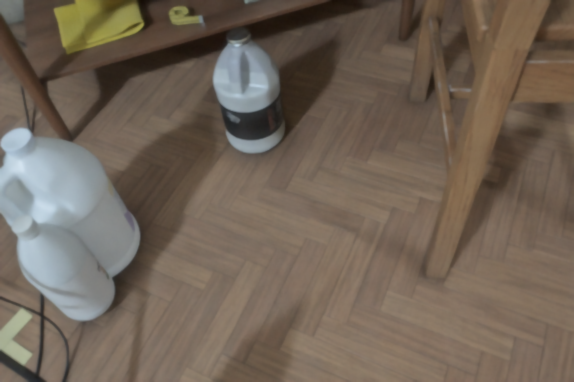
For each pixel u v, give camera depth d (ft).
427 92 3.552
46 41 3.442
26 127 3.658
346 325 2.591
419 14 4.092
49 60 3.313
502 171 3.094
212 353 2.558
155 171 3.312
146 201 3.170
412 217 2.948
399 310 2.616
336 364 2.477
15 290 2.863
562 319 2.523
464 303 2.612
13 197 2.441
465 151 1.920
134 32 3.404
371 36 3.971
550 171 3.066
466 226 2.883
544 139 3.218
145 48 3.311
